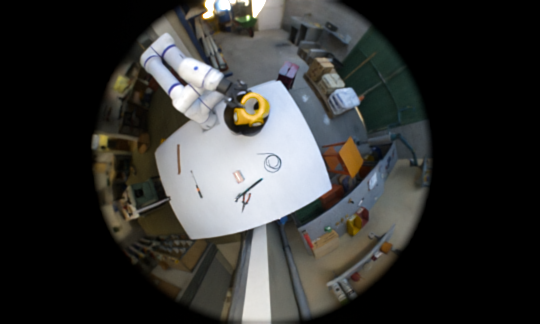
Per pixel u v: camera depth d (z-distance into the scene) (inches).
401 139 20.03
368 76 35.07
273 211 31.36
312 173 31.90
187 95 13.22
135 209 28.05
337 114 58.98
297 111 32.81
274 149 32.24
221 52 67.92
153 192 34.39
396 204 16.11
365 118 59.31
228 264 56.11
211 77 10.78
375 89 35.64
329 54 53.72
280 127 32.54
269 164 31.82
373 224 20.39
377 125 48.60
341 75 59.92
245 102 16.17
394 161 33.43
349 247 20.18
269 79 65.71
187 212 31.15
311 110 64.58
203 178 31.82
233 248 59.94
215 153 32.19
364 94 47.95
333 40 37.90
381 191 28.84
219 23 53.92
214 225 31.01
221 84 12.23
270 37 69.24
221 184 31.75
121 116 28.55
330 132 63.92
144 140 55.52
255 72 66.08
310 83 64.83
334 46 42.30
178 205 31.24
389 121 35.01
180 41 13.27
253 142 32.33
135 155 63.26
